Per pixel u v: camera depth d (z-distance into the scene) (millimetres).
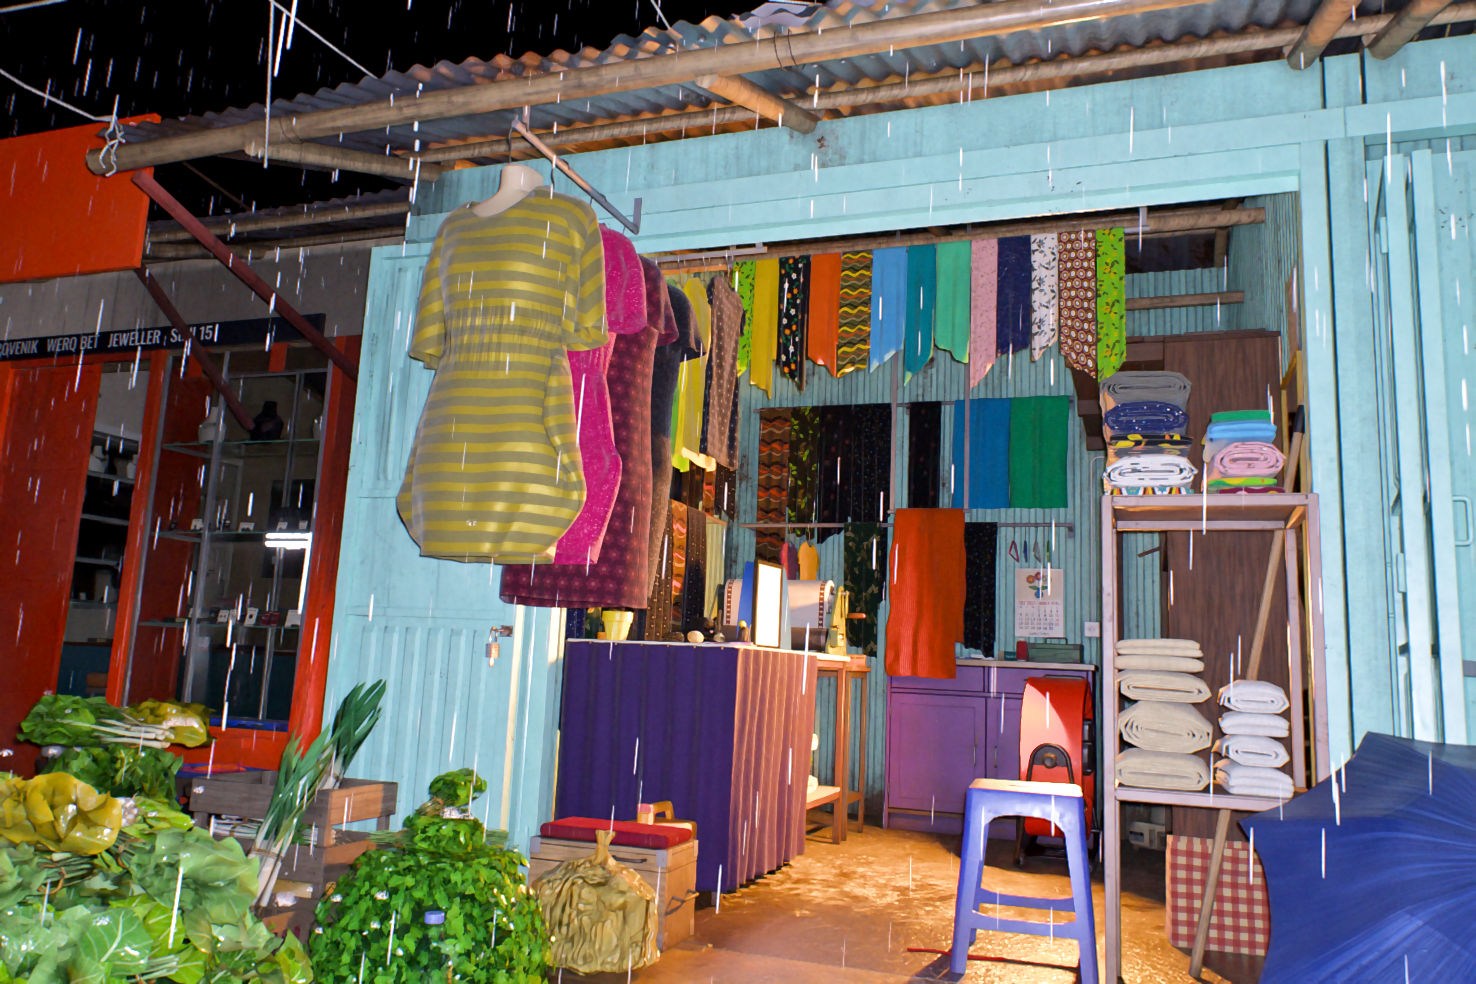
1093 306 3767
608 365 2811
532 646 3275
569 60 2630
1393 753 2289
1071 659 5301
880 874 4071
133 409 7500
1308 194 2695
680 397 3275
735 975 2643
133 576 4890
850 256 4105
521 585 2842
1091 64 2881
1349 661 2501
